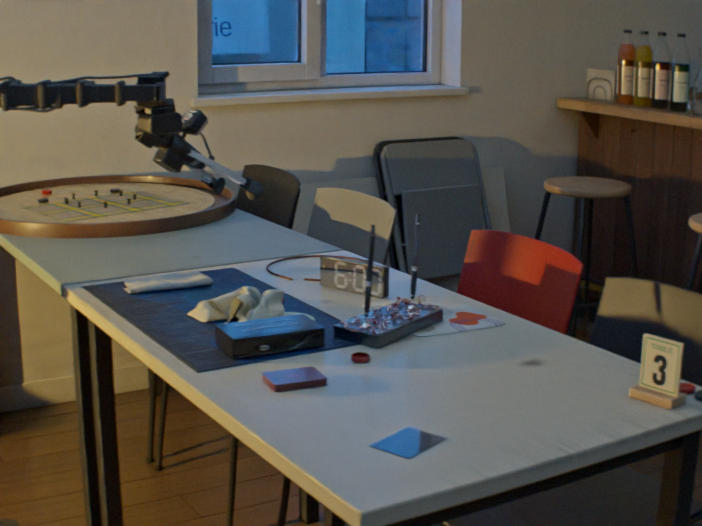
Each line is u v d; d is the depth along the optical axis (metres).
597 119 4.433
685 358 2.020
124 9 3.464
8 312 3.466
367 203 3.000
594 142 4.479
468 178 4.153
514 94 4.364
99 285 2.275
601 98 4.399
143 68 3.541
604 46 4.570
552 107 4.482
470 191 4.111
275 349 1.846
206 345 1.891
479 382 1.725
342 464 1.415
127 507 2.870
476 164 4.187
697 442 1.654
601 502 1.942
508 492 1.468
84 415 2.417
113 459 2.332
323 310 2.120
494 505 1.459
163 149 2.168
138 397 3.690
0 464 3.108
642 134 4.235
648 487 1.983
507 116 4.367
